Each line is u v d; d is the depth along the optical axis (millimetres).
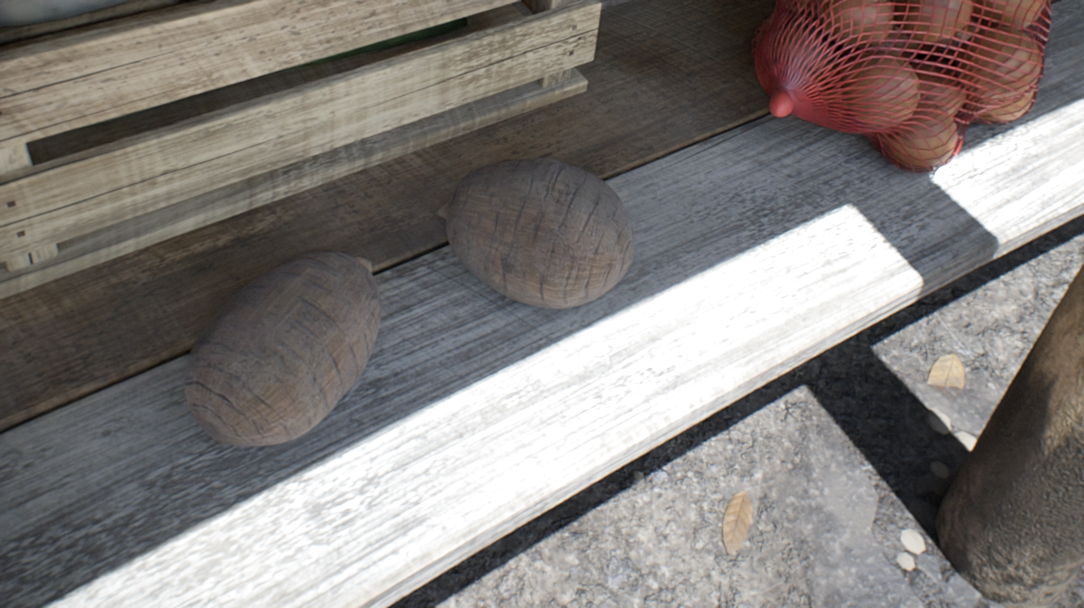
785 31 788
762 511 787
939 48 869
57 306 645
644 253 712
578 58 808
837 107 822
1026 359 683
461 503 563
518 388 620
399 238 705
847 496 798
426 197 738
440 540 548
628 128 815
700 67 885
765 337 665
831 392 872
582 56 809
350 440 587
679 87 861
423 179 752
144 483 562
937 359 910
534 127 806
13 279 644
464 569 735
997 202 784
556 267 612
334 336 559
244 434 535
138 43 586
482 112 797
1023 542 704
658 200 754
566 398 618
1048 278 996
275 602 520
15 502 551
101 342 627
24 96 568
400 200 733
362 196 734
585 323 661
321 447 582
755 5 968
